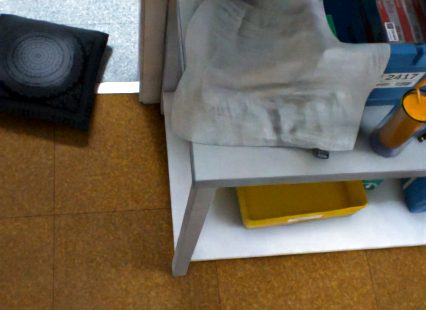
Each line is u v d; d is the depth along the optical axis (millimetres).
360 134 1009
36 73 1886
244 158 964
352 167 981
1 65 1899
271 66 865
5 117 1945
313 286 1829
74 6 2160
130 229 1837
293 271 1842
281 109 944
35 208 1829
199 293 1779
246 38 924
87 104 1918
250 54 895
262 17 940
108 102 2012
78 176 1889
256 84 889
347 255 1884
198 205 1179
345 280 1849
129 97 2030
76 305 1723
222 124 962
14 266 1749
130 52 2106
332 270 1858
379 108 1035
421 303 1847
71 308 1718
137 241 1824
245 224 1664
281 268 1841
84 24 2132
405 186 1784
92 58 1984
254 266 1834
